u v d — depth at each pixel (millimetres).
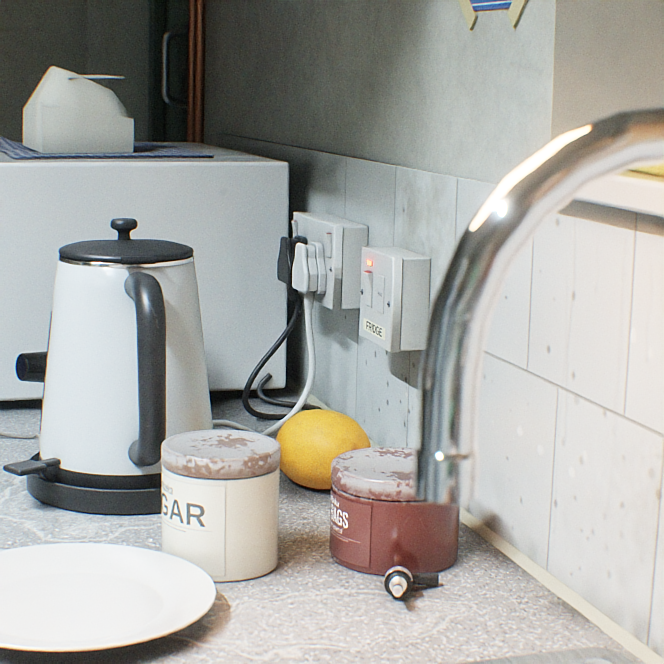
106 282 1152
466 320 521
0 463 1304
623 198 870
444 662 878
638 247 888
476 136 1148
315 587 1006
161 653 881
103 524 1135
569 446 990
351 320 1452
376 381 1383
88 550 1024
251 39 1840
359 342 1429
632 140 529
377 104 1376
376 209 1366
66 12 3356
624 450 914
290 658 879
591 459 958
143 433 1104
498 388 1104
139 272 1143
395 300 1227
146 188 1507
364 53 1408
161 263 1163
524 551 1066
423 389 532
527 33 1048
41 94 1604
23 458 1324
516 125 1074
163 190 1513
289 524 1149
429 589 1007
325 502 1212
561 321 996
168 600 948
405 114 1303
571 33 1009
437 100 1226
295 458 1222
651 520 882
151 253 1163
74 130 1602
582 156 524
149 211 1513
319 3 1548
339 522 1048
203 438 1052
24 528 1118
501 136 1101
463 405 527
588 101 1022
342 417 1235
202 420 1207
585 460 967
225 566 1008
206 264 1543
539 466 1037
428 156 1252
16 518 1143
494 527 1119
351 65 1449
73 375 1167
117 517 1155
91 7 3278
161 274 1164
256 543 1016
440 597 991
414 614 958
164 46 2759
